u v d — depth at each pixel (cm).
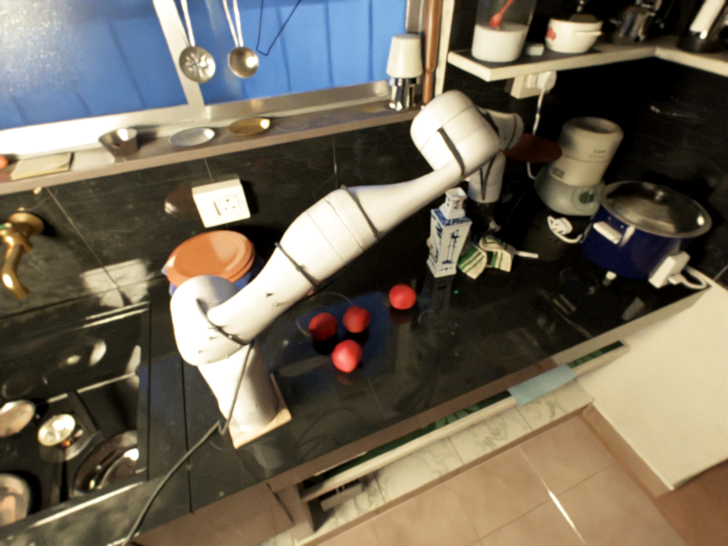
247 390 57.6
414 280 95.4
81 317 87.6
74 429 93.3
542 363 80.3
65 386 95.5
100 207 80.0
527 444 139.5
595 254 93.4
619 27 87.8
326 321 78.7
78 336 87.0
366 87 95.7
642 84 106.7
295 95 90.0
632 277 89.8
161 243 91.1
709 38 82.3
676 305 92.1
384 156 100.0
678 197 85.8
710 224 82.0
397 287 86.2
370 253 103.3
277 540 109.8
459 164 45.8
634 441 128.6
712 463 105.6
